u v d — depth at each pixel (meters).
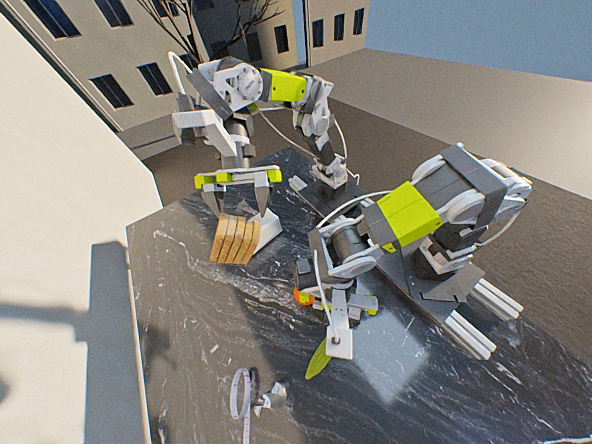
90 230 0.833
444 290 0.476
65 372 0.474
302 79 0.349
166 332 0.533
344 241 0.284
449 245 0.357
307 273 0.322
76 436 0.427
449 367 0.428
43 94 1.129
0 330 0.416
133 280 0.644
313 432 0.389
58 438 0.401
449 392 0.404
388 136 2.297
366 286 0.554
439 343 0.456
